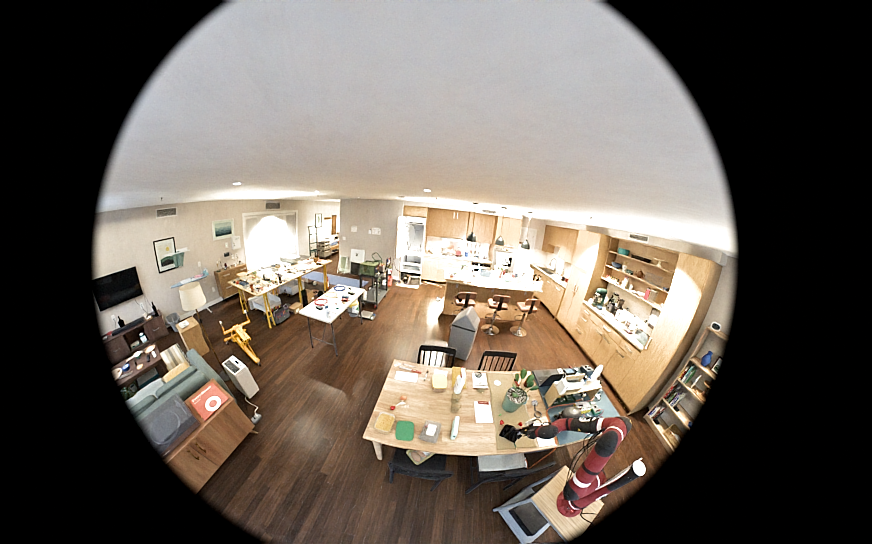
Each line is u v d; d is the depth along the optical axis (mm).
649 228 1045
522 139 500
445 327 3623
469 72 242
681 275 762
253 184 1568
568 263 4312
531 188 1250
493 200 2639
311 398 1682
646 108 105
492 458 858
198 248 2410
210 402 658
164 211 1471
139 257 1003
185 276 2092
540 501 336
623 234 2032
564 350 2679
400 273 6096
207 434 450
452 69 242
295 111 378
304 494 580
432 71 256
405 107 421
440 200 4139
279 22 82
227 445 564
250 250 4067
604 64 91
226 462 496
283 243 5418
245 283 2662
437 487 848
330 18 105
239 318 2730
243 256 3809
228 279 3136
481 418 1069
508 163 803
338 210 8611
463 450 812
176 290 1851
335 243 8362
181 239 1948
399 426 1005
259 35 89
